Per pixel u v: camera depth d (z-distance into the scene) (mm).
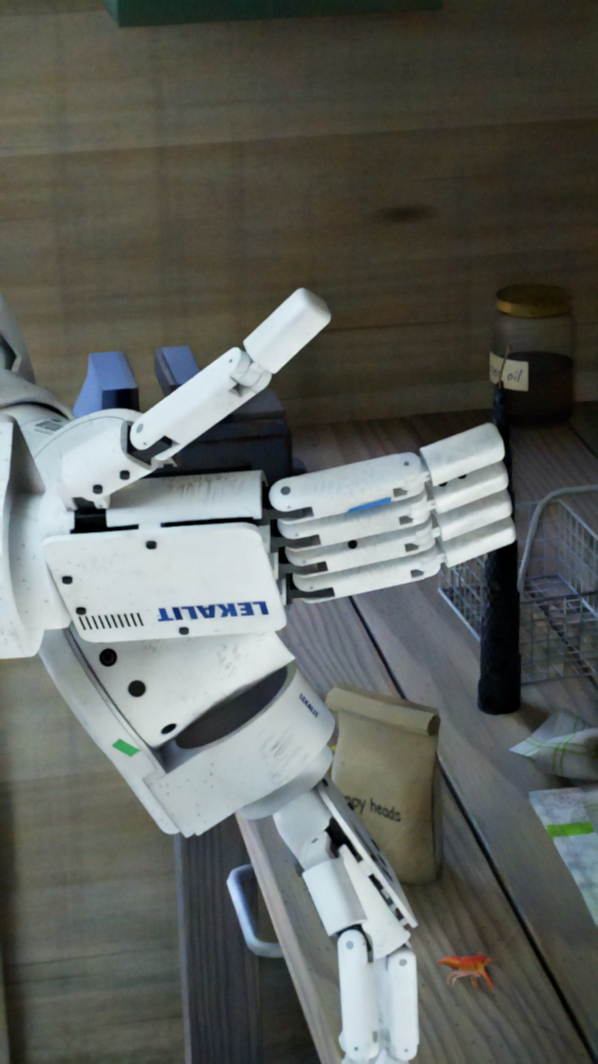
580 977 1403
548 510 2068
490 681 1709
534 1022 1361
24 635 968
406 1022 1199
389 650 1819
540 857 1531
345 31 2254
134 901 2526
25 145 2239
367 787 1489
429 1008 1377
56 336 2307
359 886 1175
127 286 2303
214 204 2290
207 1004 2381
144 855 2510
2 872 2488
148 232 2288
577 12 2286
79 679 1134
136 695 1138
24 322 2297
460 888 1497
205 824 1166
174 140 2261
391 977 1192
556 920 1461
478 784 1622
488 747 1670
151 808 1159
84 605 975
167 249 2297
